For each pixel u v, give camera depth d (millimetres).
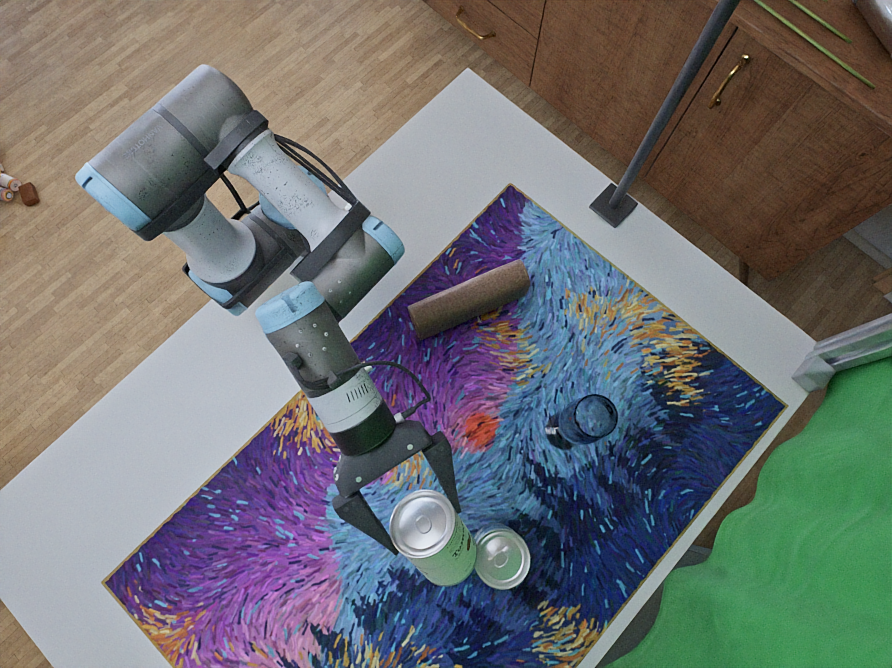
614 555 835
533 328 927
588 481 863
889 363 775
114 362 1701
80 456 879
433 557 588
